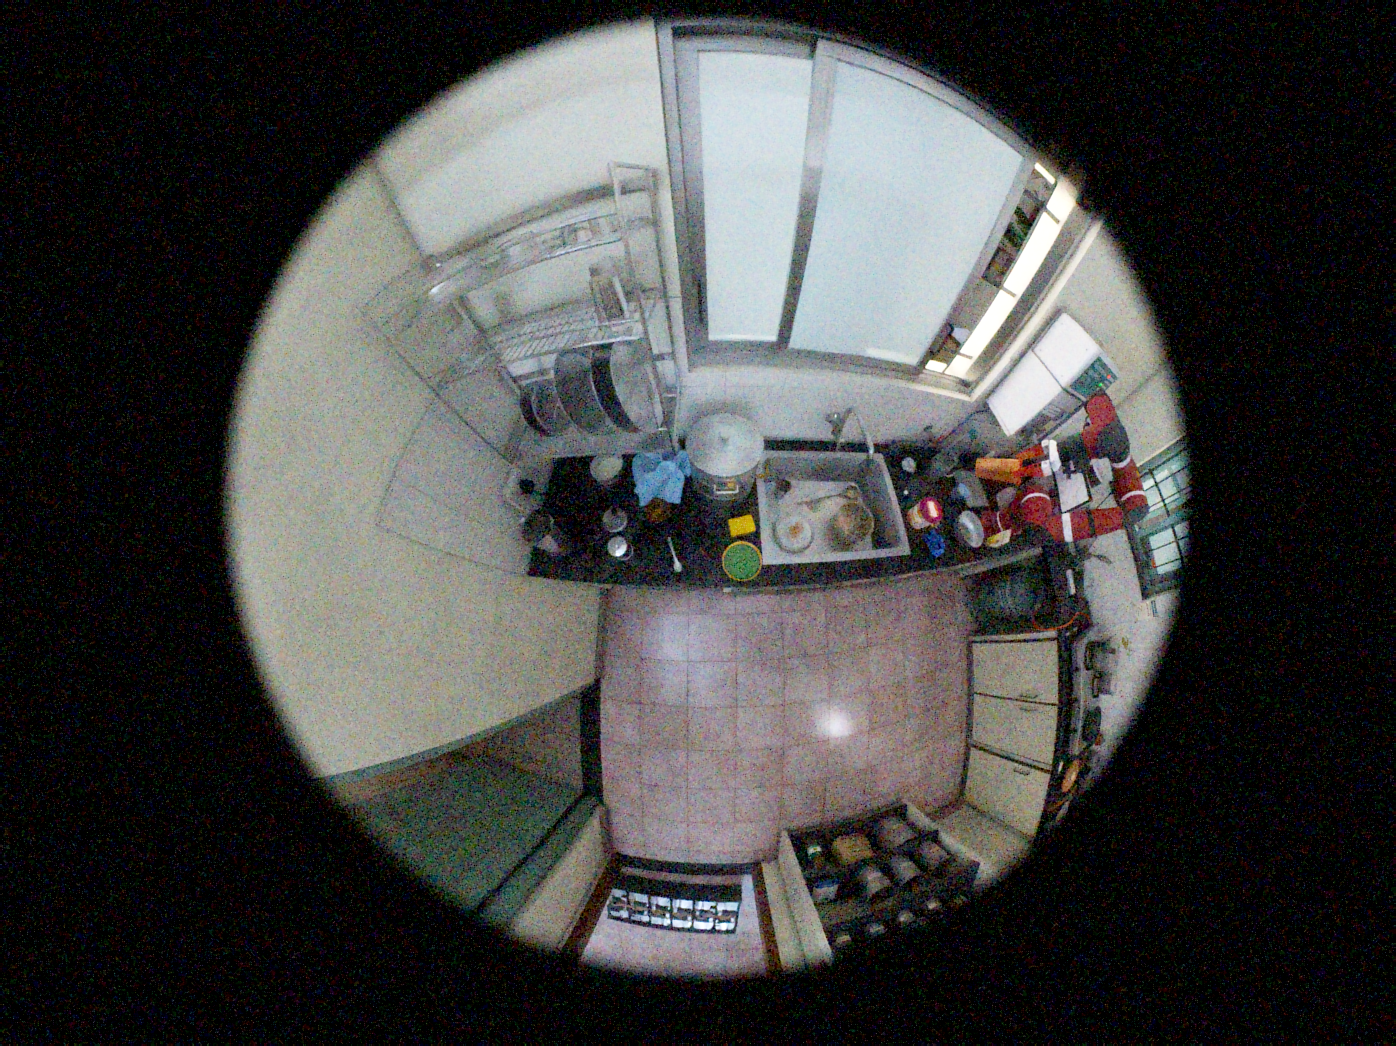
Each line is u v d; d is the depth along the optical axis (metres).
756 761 1.116
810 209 0.343
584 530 0.928
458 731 0.372
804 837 0.746
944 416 0.834
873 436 1.013
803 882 0.397
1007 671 0.832
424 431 0.425
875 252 0.406
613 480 0.954
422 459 0.427
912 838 0.455
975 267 0.328
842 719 1.192
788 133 0.206
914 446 1.053
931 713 1.099
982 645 1.113
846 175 0.256
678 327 0.612
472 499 0.606
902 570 0.812
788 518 1.131
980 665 1.075
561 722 1.218
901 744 1.038
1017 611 0.952
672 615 1.548
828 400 0.844
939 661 1.262
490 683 0.560
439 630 0.434
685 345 0.668
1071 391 0.322
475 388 0.582
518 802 0.688
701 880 0.634
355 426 0.238
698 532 0.913
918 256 0.377
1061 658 0.479
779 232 0.429
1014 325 0.420
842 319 0.605
